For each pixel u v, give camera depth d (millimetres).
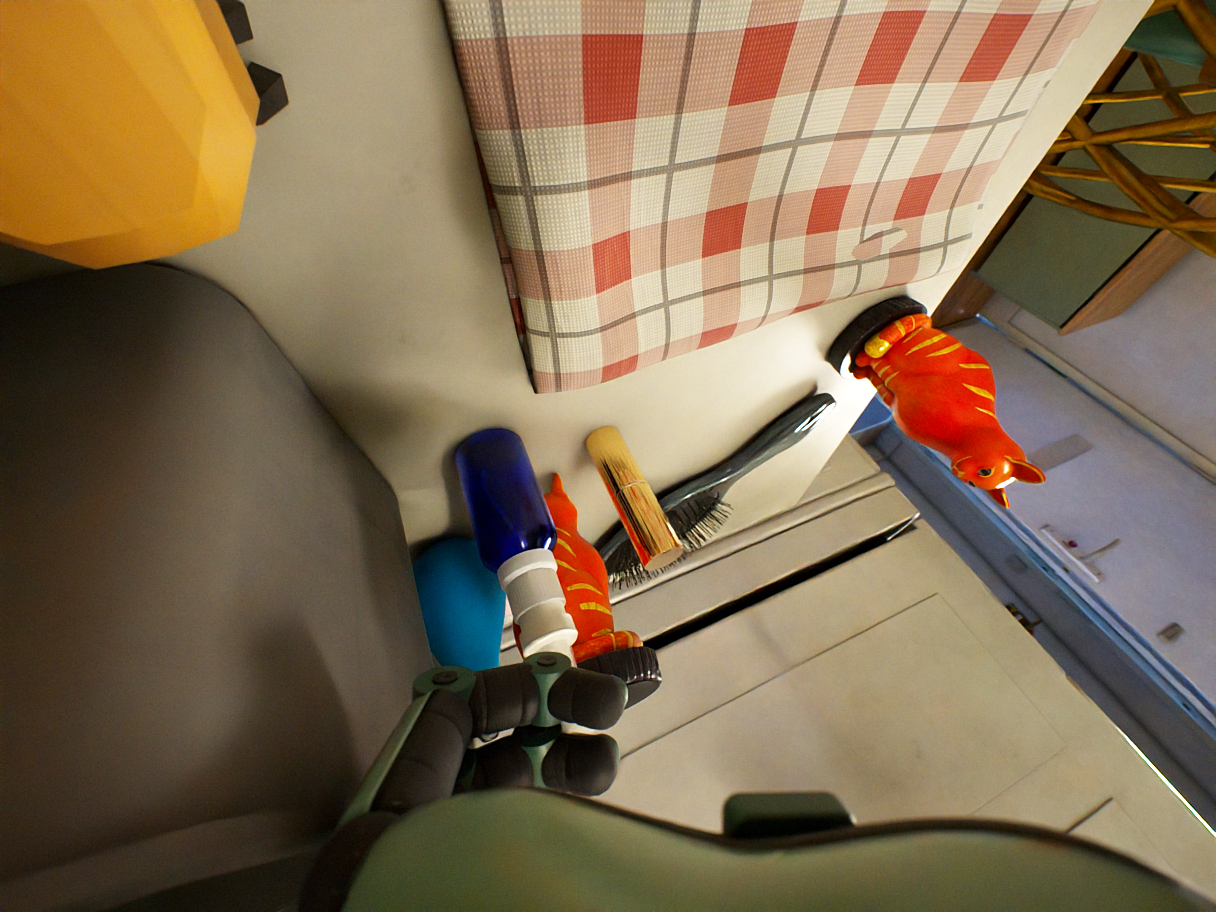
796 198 174
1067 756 411
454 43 104
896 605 489
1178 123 296
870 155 173
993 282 1987
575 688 106
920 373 247
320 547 116
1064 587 2440
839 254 200
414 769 73
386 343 158
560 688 107
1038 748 412
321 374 157
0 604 58
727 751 406
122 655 60
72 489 70
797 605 487
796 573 526
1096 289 1684
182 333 101
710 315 192
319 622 102
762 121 146
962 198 208
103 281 103
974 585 505
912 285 263
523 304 160
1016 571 2628
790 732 416
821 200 180
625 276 166
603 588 216
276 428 117
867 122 161
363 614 127
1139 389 1930
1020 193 1777
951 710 429
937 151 184
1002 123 185
